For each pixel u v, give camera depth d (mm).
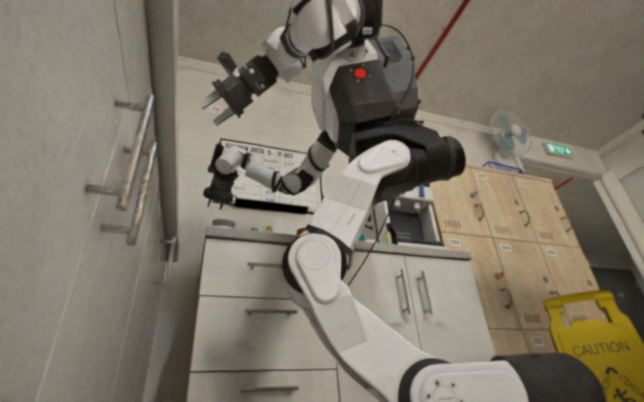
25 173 259
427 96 2779
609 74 2690
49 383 353
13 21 222
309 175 1367
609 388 1206
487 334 1414
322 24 734
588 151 3441
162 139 812
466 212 1944
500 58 2515
